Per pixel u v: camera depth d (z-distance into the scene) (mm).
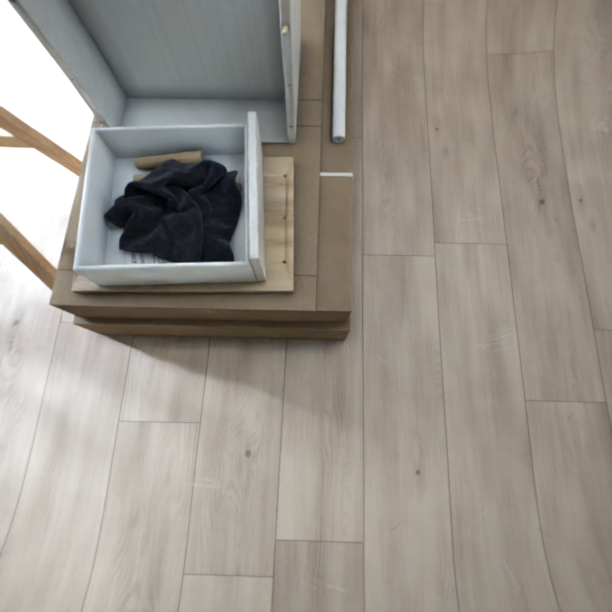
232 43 849
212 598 919
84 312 914
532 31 1388
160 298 858
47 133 1290
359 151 1262
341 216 917
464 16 1412
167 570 935
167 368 1070
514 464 995
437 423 1024
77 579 933
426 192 1218
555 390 1046
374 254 1161
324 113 1000
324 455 1004
